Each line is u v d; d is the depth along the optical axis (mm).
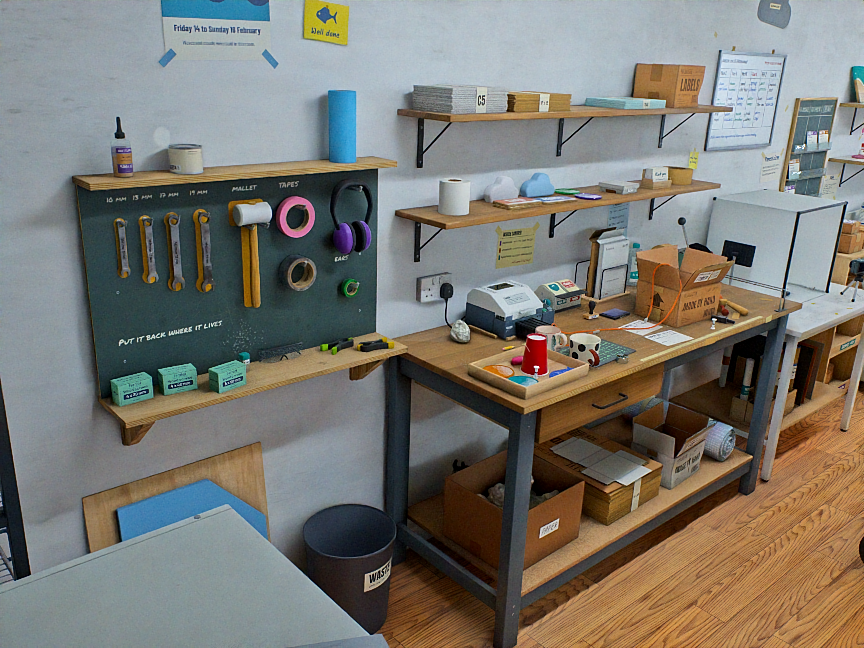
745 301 3261
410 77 2464
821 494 3562
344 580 2460
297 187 2268
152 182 1891
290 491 2602
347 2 2246
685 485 3198
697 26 3397
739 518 3347
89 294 1960
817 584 2943
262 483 2489
